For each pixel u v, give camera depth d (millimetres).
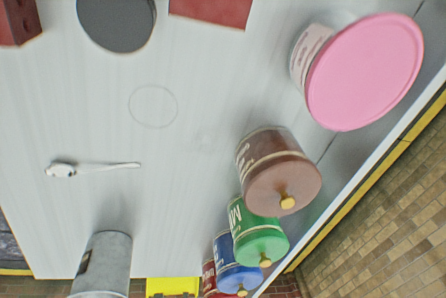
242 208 438
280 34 285
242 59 298
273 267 544
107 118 321
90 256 433
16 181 366
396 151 1691
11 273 1971
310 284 2568
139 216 464
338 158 392
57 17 240
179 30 266
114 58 274
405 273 1648
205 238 551
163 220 484
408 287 1615
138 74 290
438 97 1433
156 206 453
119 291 407
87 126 324
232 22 223
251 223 409
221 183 438
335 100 258
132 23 212
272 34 284
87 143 342
